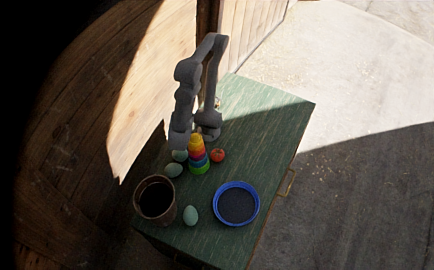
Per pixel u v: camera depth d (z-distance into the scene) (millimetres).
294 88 2085
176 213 1008
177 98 716
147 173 1454
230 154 1165
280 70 2115
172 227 1000
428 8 3582
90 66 591
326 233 1772
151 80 1051
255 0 1450
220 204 1083
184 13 965
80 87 596
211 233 1040
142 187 883
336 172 1933
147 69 967
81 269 950
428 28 3204
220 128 1191
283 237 1689
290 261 1654
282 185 1793
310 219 1773
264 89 1327
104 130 868
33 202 527
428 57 2846
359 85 2296
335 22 2587
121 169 1138
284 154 1236
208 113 1031
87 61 563
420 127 2334
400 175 2084
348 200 1889
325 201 1840
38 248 594
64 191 724
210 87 933
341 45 2446
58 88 483
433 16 3484
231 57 1691
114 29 598
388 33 2792
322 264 1702
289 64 2165
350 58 2403
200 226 1036
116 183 1133
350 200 1894
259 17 1714
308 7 2585
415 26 3096
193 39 1207
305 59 2235
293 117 1315
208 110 1020
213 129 1125
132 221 954
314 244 1728
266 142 1231
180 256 1190
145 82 1010
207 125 1074
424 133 2323
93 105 721
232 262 1030
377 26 2789
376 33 2715
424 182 2133
